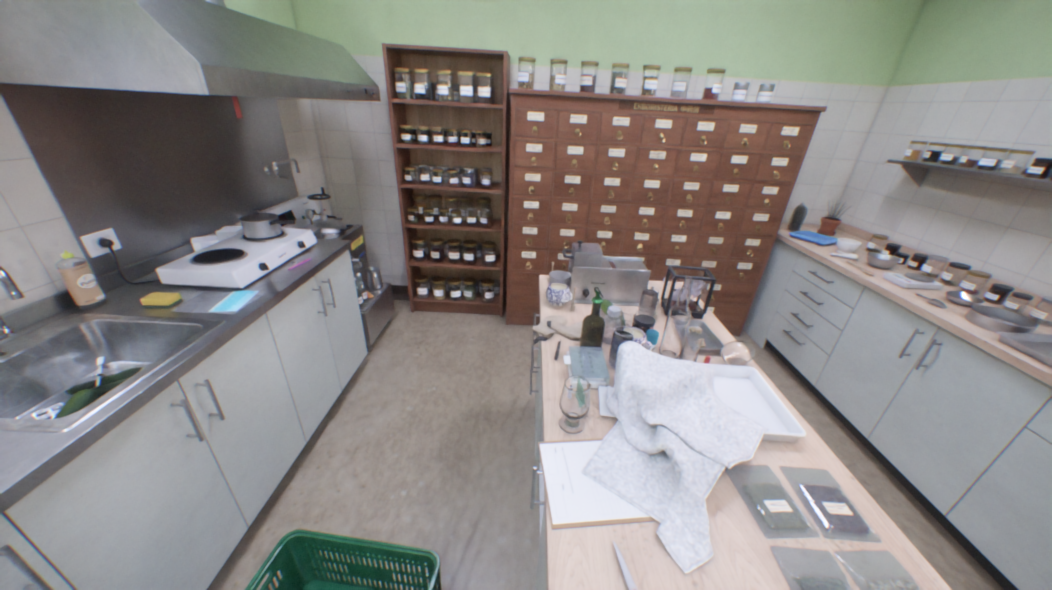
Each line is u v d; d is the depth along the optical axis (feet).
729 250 9.469
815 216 10.562
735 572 2.363
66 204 4.528
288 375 5.626
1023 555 4.740
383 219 10.703
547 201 8.945
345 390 7.858
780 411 3.584
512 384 8.302
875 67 8.926
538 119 8.134
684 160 8.498
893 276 6.921
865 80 9.049
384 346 9.325
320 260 6.295
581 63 8.091
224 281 5.113
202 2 4.493
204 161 6.397
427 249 10.764
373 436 6.828
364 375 8.313
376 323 9.144
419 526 5.429
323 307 6.284
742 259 9.583
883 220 9.050
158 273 5.066
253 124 7.470
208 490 4.270
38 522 2.764
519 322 10.539
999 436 5.030
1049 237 6.162
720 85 8.166
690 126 8.178
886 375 6.622
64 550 2.932
